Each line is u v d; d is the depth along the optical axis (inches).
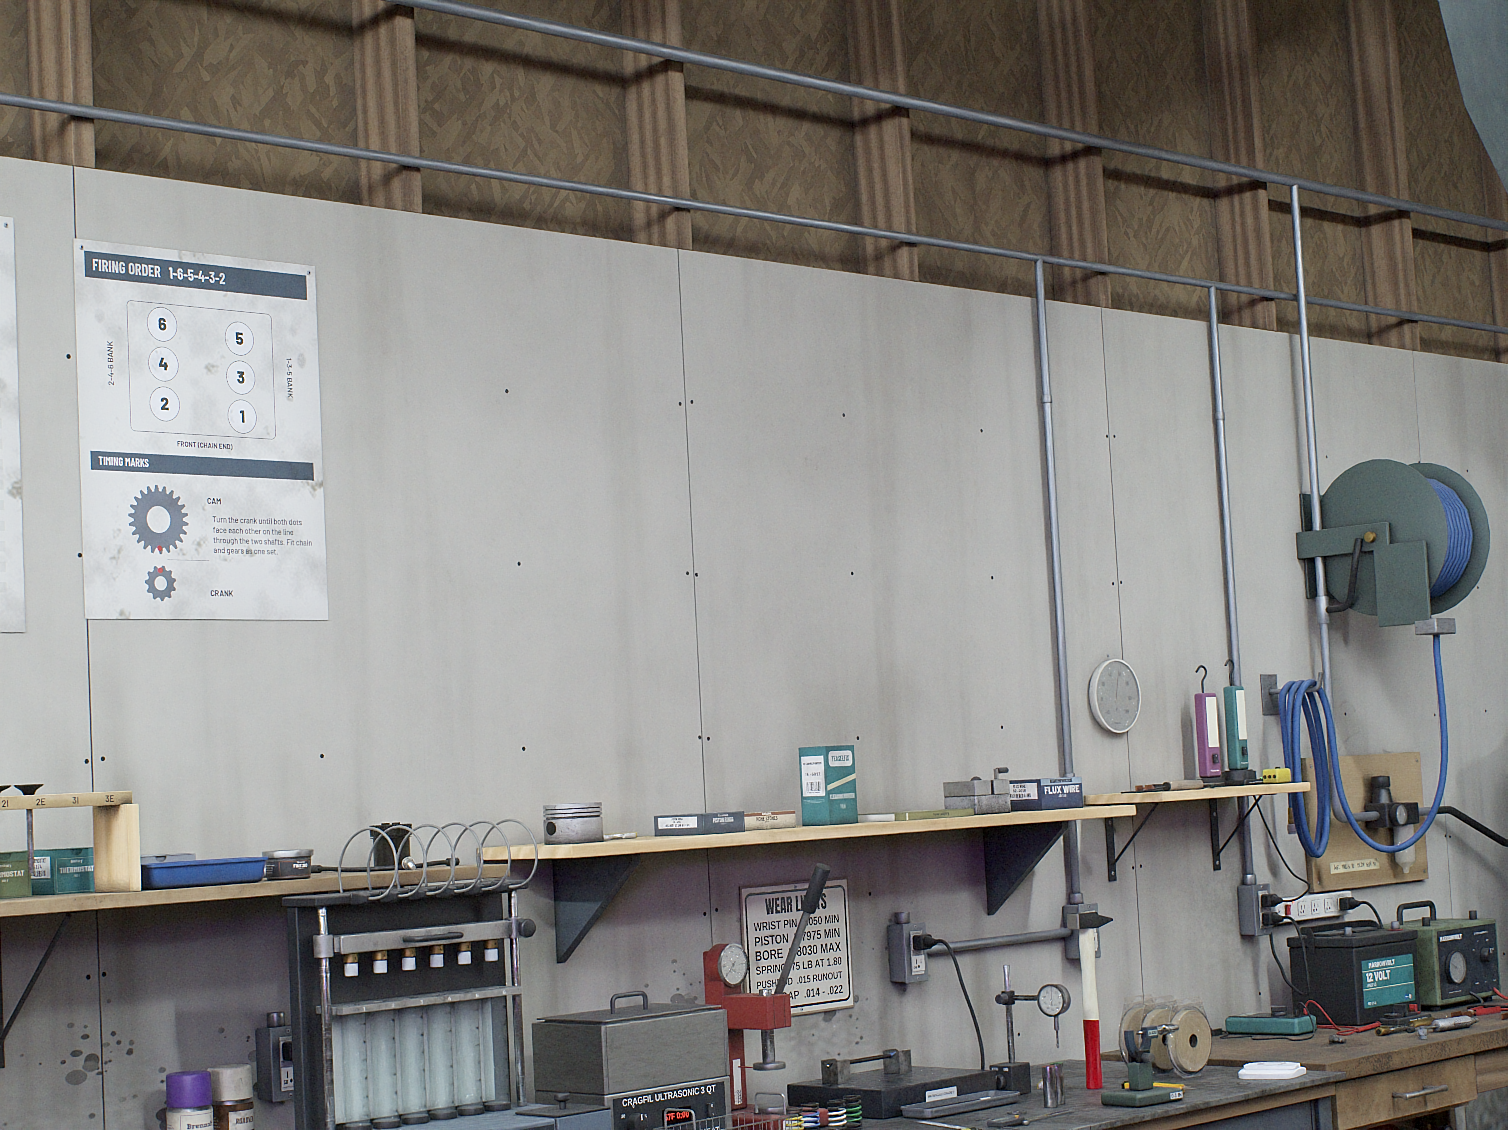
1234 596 232.47
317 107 175.68
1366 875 243.34
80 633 154.39
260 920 161.17
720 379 192.47
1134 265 236.48
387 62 175.44
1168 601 227.36
